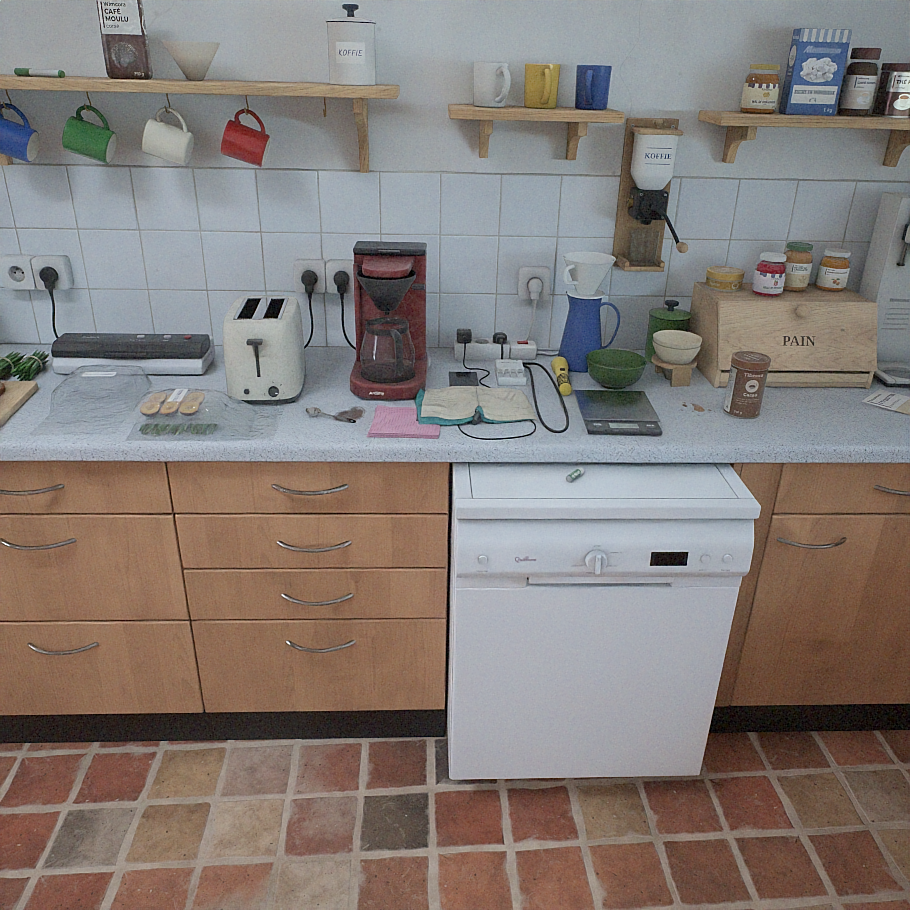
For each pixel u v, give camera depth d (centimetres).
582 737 184.6
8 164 196.0
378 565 183.9
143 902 171.3
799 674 203.9
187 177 200.9
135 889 174.0
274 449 166.1
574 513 156.7
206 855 181.8
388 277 177.7
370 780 201.7
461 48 191.7
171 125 185.7
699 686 179.4
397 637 193.2
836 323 199.1
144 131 182.6
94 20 185.9
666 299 220.2
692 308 217.3
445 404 185.6
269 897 173.2
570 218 209.5
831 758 211.9
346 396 190.2
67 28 186.4
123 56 178.3
